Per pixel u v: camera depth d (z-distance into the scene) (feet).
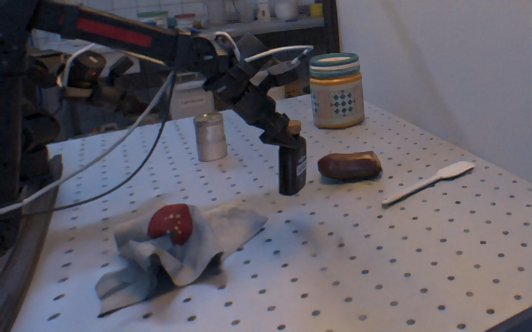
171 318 2.539
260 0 13.215
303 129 5.284
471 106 4.354
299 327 2.431
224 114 5.953
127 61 4.012
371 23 5.793
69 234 3.420
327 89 5.168
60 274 2.999
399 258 2.958
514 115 3.896
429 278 2.761
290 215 3.521
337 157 3.996
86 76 3.780
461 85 4.441
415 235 3.191
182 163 4.534
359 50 6.159
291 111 5.933
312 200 3.724
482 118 4.243
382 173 4.118
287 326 2.441
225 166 4.425
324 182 4.012
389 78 5.583
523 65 3.741
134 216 3.598
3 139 2.424
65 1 2.517
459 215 3.403
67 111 11.815
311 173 4.192
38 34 11.585
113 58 10.500
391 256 2.982
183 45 2.810
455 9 4.377
